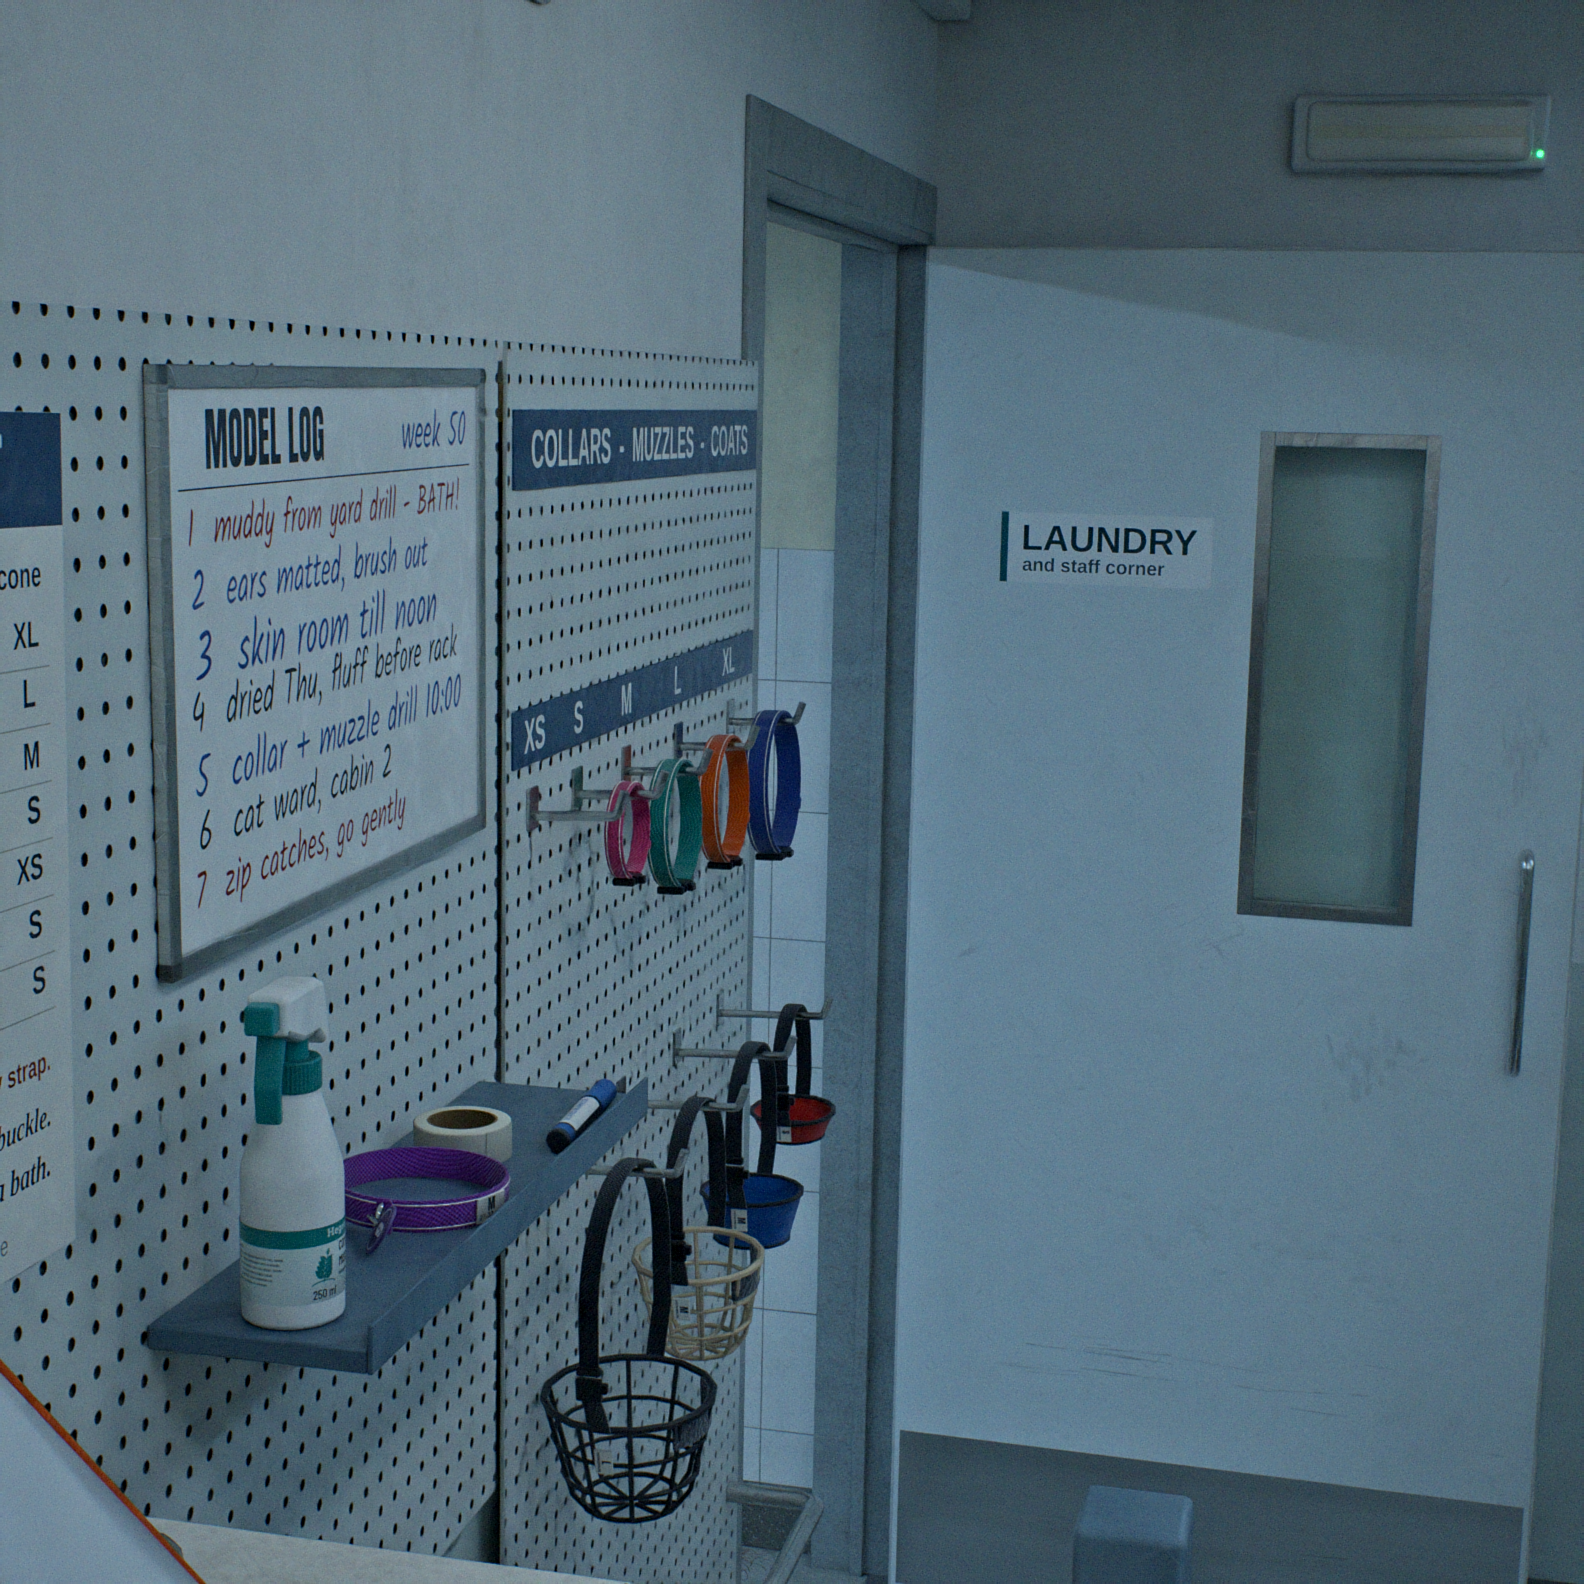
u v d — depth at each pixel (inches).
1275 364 132.64
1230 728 136.13
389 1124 65.48
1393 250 130.25
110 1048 50.48
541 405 74.02
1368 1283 138.80
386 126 63.87
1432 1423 139.07
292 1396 60.35
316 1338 52.10
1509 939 134.04
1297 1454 141.30
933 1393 146.34
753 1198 94.57
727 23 95.34
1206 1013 138.83
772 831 99.86
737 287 99.04
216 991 55.05
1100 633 137.15
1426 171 132.40
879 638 141.77
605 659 81.65
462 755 68.51
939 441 137.82
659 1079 90.99
